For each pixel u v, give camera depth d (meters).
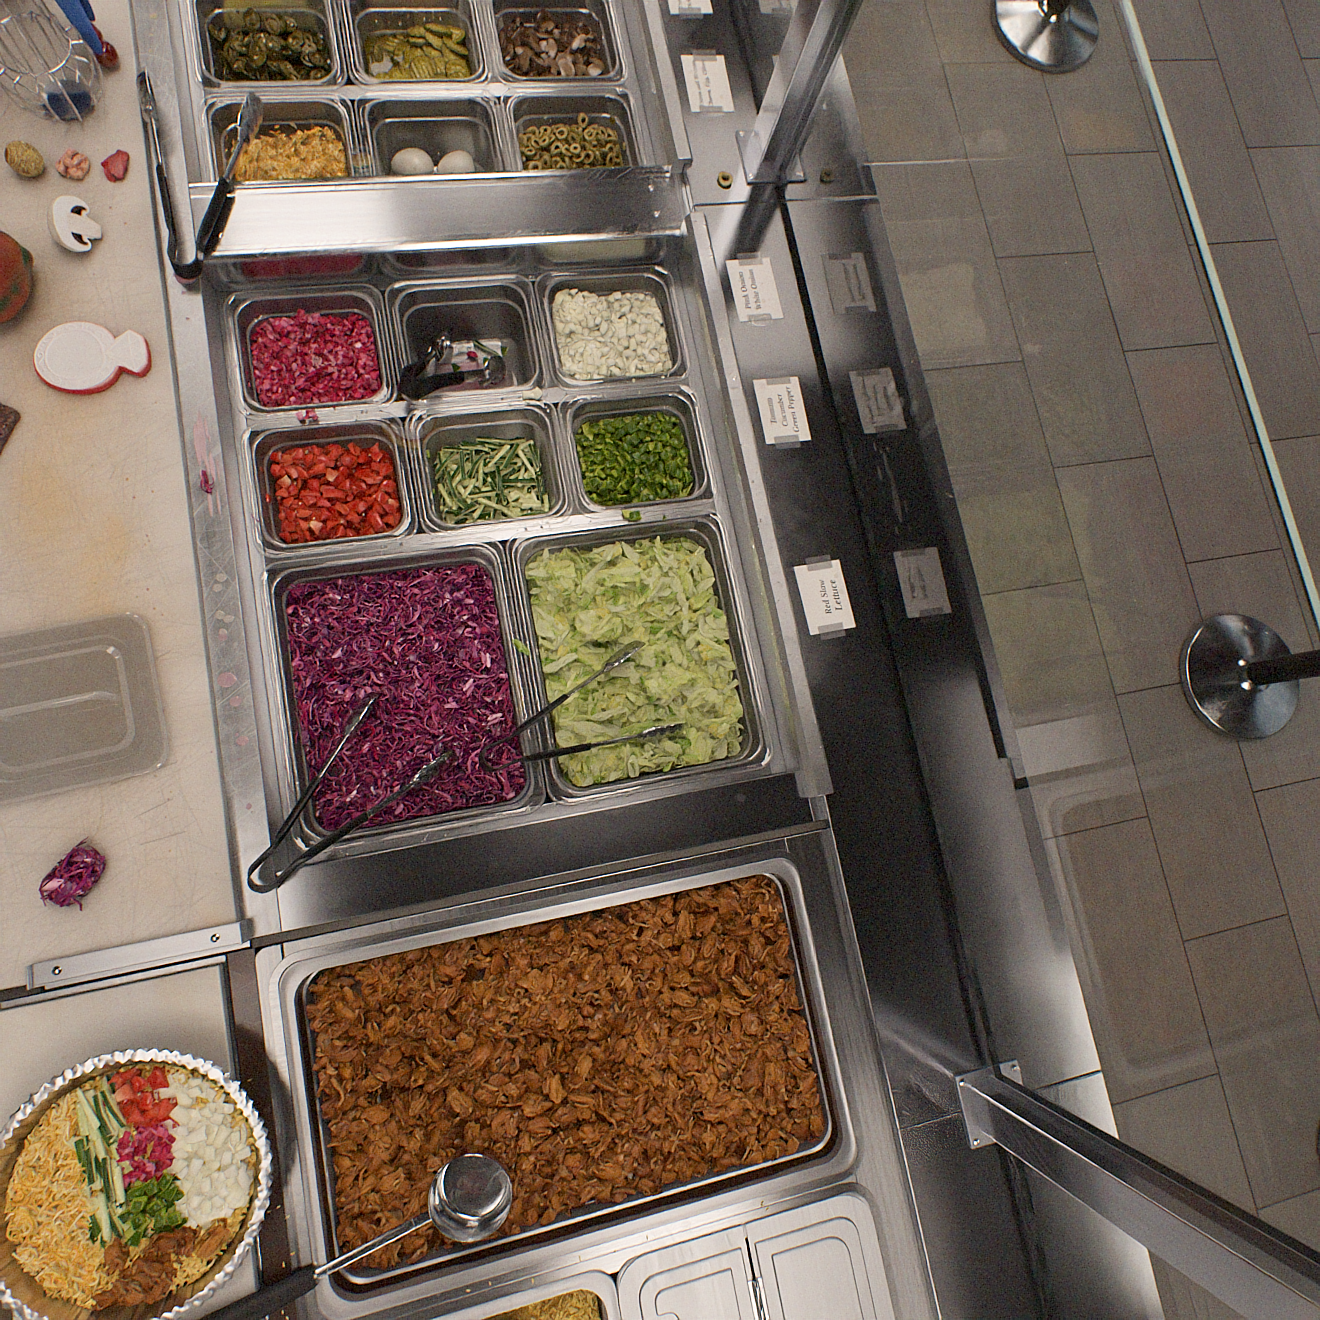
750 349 0.952
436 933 0.798
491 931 0.807
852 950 0.867
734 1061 0.833
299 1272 0.726
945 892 0.879
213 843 0.767
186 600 0.800
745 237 0.977
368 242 0.910
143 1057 0.701
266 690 0.862
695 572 0.974
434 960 0.830
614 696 0.959
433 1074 0.808
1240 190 2.360
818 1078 0.868
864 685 0.904
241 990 0.772
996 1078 0.838
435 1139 0.802
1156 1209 0.599
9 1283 0.662
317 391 0.948
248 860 0.783
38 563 0.783
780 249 0.982
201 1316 0.713
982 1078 0.847
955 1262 0.815
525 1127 0.813
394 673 0.920
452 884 0.810
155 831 0.761
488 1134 0.812
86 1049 0.732
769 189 0.994
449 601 0.915
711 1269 0.785
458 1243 0.794
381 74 1.054
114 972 0.750
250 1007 0.770
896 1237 0.824
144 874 0.753
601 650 0.966
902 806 0.888
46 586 0.781
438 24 1.079
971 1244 0.821
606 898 0.831
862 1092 0.843
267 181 0.900
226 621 0.816
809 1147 0.854
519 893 0.820
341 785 0.892
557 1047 0.829
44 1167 0.685
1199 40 2.434
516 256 0.961
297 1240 0.736
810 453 0.942
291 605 0.908
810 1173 0.819
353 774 0.884
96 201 0.853
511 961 0.833
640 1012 0.847
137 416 0.823
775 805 0.879
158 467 0.817
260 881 0.782
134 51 0.890
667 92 0.983
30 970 0.719
